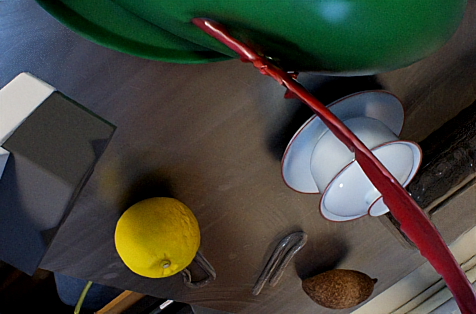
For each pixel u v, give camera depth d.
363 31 0.174
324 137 0.397
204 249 0.503
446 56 0.417
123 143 0.352
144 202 0.384
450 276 0.234
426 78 0.430
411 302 1.072
